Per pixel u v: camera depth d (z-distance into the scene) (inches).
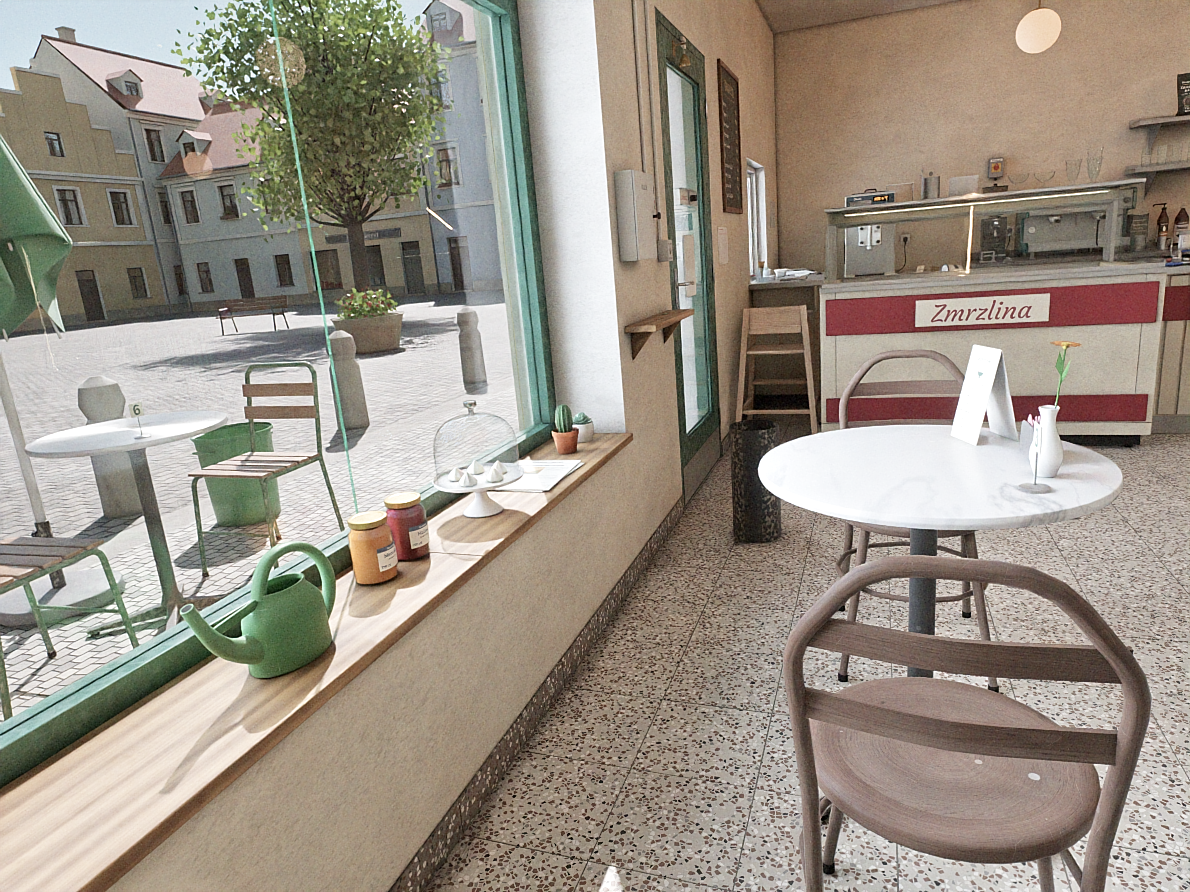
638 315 114.10
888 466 61.80
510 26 96.41
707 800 67.75
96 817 37.74
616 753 75.19
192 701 47.60
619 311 105.69
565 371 109.35
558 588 86.16
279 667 49.45
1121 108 229.19
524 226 102.73
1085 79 230.28
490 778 70.75
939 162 248.80
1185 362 160.00
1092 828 35.95
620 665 91.12
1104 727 72.85
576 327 107.02
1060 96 233.44
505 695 74.00
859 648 35.47
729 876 59.43
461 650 66.05
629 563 110.94
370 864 54.34
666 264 128.95
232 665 51.68
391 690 56.53
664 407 128.50
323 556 53.98
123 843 35.79
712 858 61.31
